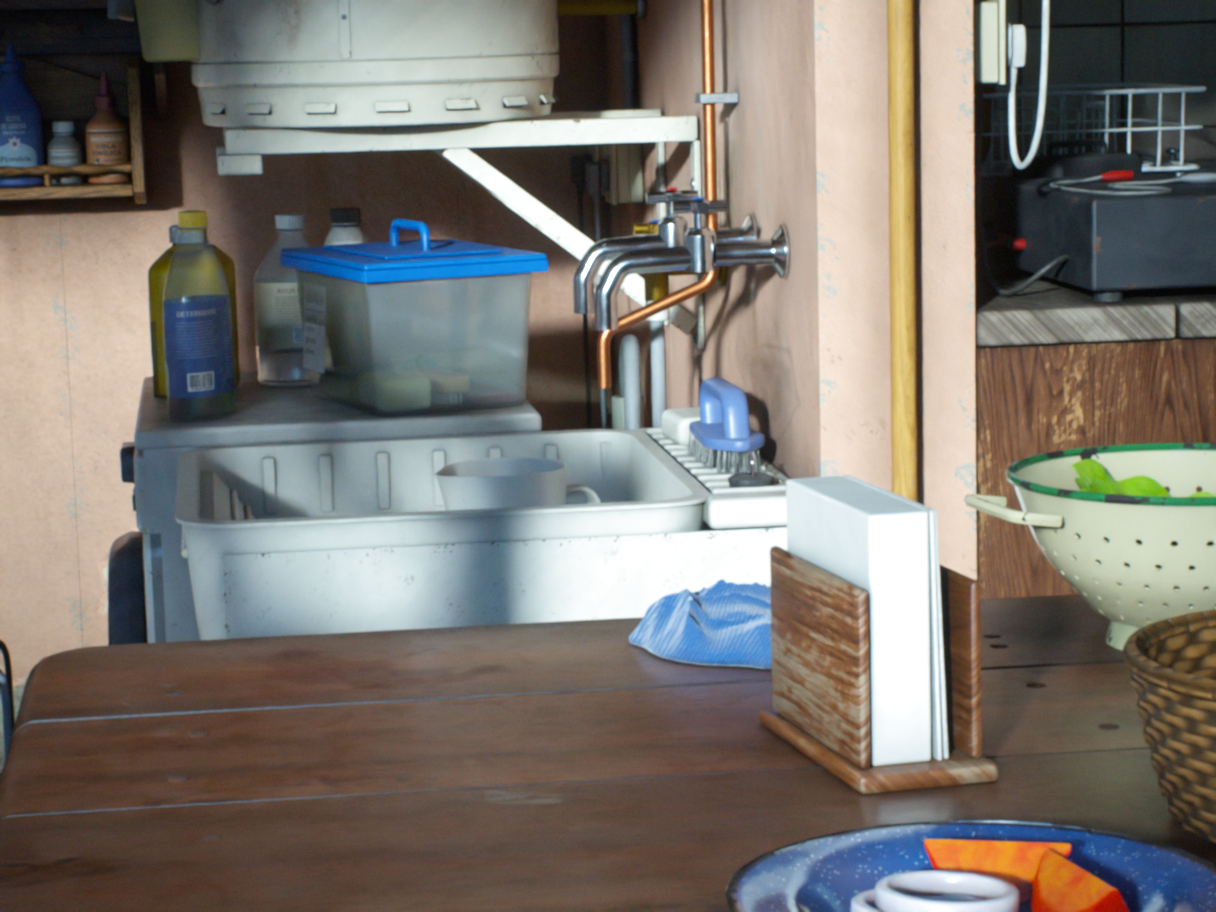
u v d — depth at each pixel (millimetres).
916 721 1402
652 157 3784
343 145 3352
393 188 4163
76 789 1434
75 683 1663
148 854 1316
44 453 4151
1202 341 2853
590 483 3293
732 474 2937
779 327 2985
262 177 4137
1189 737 1265
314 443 3254
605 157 3914
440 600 2789
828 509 1435
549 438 3285
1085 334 2826
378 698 1607
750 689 1606
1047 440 2846
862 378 2803
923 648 1398
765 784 1407
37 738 1539
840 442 2809
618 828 1338
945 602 1426
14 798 1420
